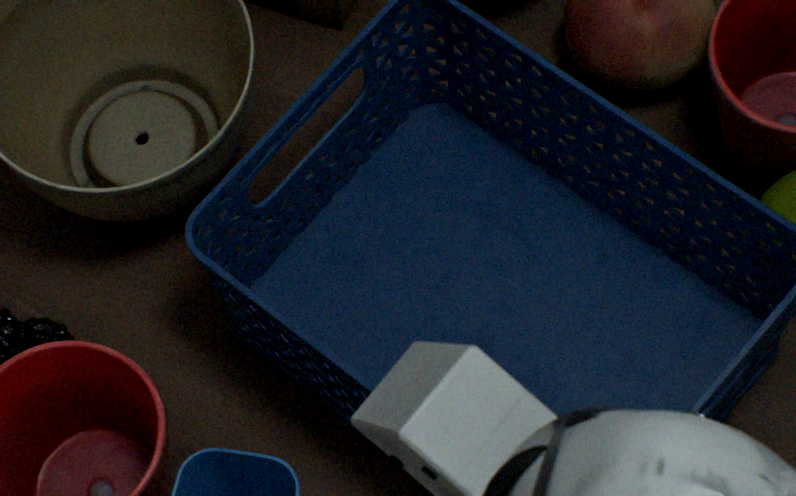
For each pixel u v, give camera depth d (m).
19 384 1.044
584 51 1.113
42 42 1.151
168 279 1.144
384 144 1.154
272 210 1.094
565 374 1.086
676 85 1.153
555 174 1.128
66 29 1.157
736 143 1.085
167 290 1.142
